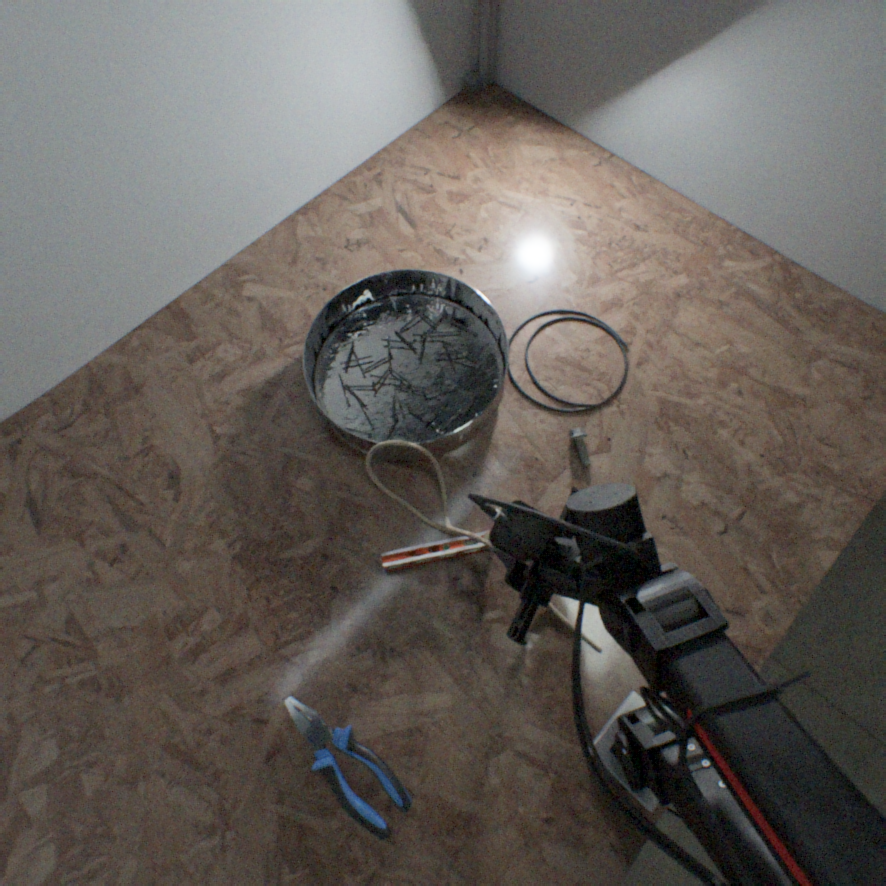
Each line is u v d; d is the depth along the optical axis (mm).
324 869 619
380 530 767
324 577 743
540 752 659
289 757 660
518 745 662
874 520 1626
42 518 780
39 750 672
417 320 898
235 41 741
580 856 620
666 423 825
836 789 338
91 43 644
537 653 702
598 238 965
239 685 692
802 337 881
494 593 732
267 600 732
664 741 515
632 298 914
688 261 942
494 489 788
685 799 469
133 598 735
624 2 853
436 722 673
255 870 620
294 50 806
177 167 786
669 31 836
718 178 932
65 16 624
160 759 662
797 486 784
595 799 640
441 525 768
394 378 844
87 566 753
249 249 965
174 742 668
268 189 925
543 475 795
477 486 790
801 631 1509
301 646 709
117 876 626
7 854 641
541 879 613
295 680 693
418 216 990
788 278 926
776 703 375
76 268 772
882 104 738
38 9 611
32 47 620
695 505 775
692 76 853
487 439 819
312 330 831
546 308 909
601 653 701
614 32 890
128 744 669
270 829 633
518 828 630
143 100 704
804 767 346
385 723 673
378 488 791
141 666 702
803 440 811
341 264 950
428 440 751
